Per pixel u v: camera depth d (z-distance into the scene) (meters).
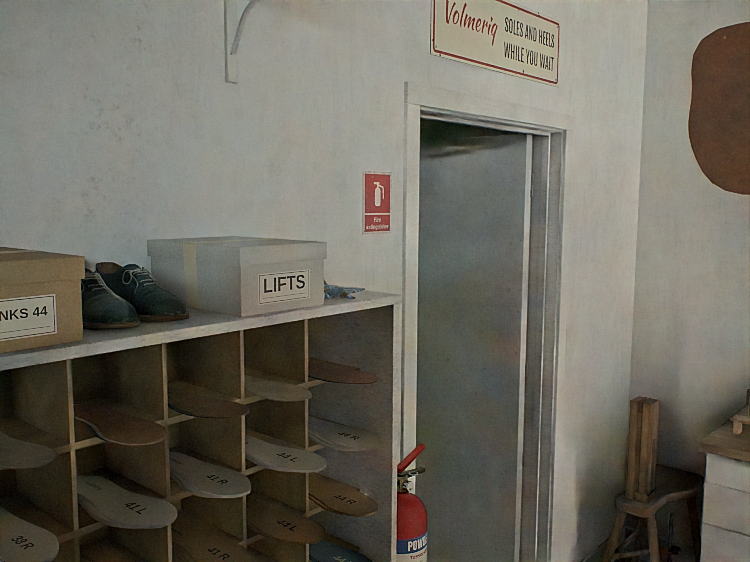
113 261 1.374
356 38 1.830
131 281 1.205
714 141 3.096
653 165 3.284
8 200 1.219
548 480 2.878
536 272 2.837
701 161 3.140
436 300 3.141
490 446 3.003
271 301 1.262
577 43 2.753
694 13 3.114
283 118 1.667
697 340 3.219
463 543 3.145
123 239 1.386
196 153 1.495
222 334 1.353
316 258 1.333
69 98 1.284
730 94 3.039
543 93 2.584
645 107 3.287
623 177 3.191
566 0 2.659
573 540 3.096
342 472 1.644
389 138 1.959
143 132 1.400
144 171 1.408
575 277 2.904
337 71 1.788
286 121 1.675
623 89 3.114
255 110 1.603
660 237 3.290
